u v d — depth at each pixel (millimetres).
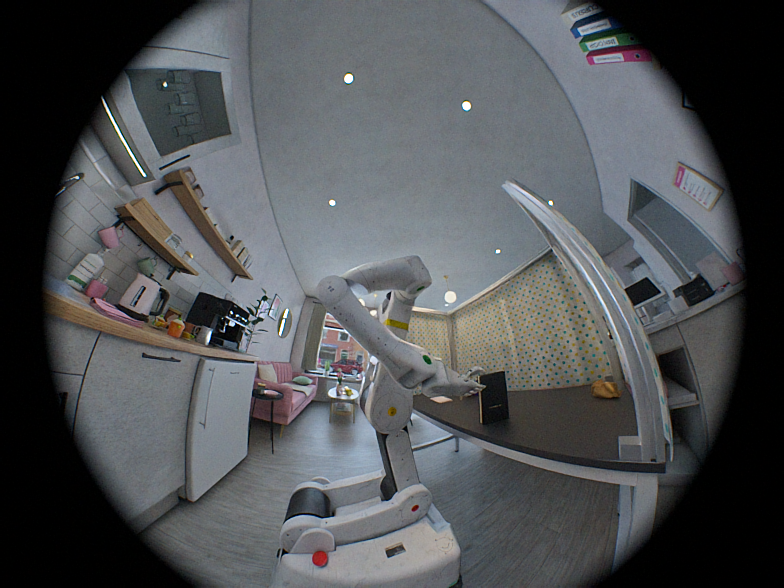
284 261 1929
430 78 327
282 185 1006
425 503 181
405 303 549
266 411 846
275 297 1803
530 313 726
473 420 418
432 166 980
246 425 473
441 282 2750
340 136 720
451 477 514
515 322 832
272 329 1800
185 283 382
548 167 650
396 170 1037
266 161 731
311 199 1233
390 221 1580
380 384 368
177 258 254
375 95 454
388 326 516
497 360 905
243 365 592
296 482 356
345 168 991
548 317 597
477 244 1811
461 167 945
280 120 465
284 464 470
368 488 254
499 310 1005
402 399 367
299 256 2049
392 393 367
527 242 1603
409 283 399
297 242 1777
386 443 304
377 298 3410
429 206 1378
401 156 915
